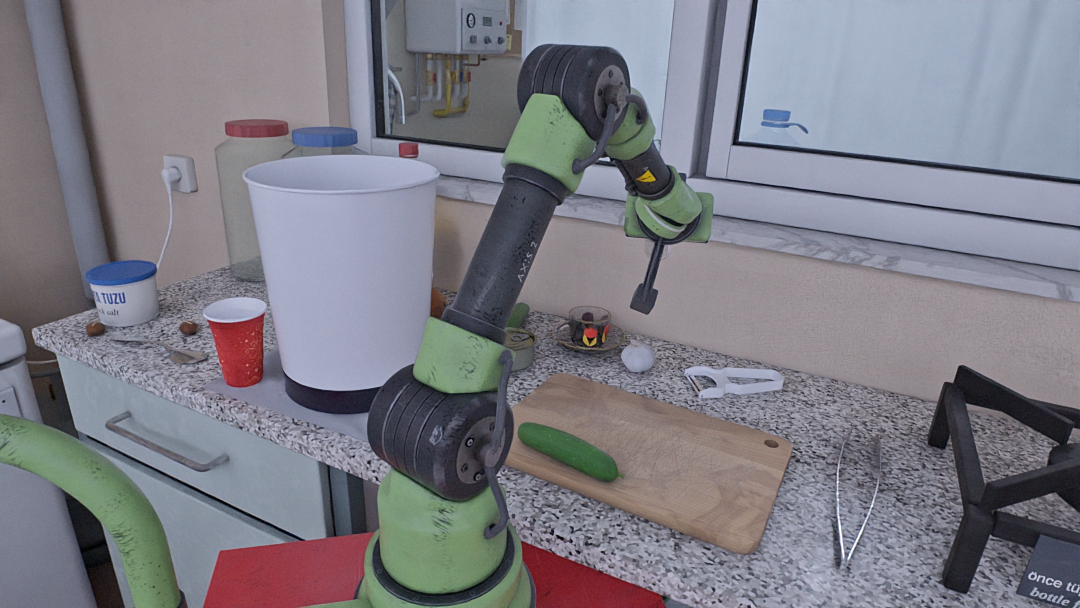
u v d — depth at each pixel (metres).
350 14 1.263
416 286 0.828
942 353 0.930
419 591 0.441
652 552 0.636
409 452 0.411
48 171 1.637
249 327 0.855
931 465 0.792
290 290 0.774
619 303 1.136
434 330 0.422
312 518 0.853
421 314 0.857
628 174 0.588
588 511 0.688
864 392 0.961
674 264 1.069
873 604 0.583
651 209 0.620
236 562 0.680
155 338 1.020
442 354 0.416
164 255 1.680
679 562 0.624
